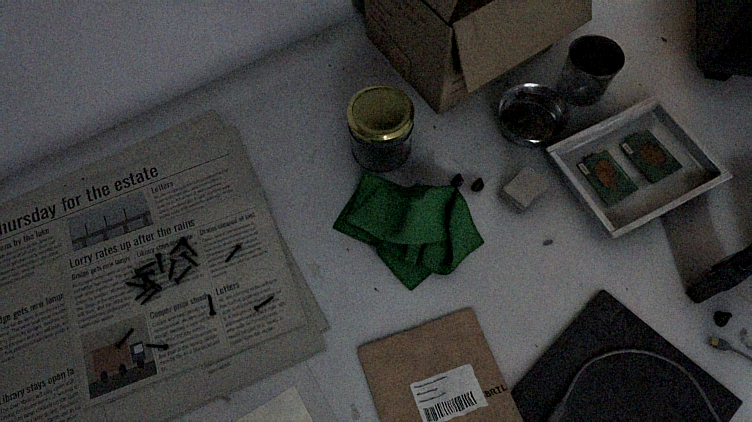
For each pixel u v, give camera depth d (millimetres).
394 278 677
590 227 701
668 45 827
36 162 761
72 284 675
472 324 647
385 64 823
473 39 645
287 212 719
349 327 652
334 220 713
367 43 841
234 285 671
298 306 657
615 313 648
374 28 808
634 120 765
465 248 683
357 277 679
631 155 731
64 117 726
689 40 830
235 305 660
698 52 751
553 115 772
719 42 702
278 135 772
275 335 642
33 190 739
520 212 712
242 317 653
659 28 842
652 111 768
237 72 822
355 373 629
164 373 626
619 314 648
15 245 702
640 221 676
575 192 715
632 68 810
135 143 771
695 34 835
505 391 610
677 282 667
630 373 618
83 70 685
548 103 772
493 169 741
